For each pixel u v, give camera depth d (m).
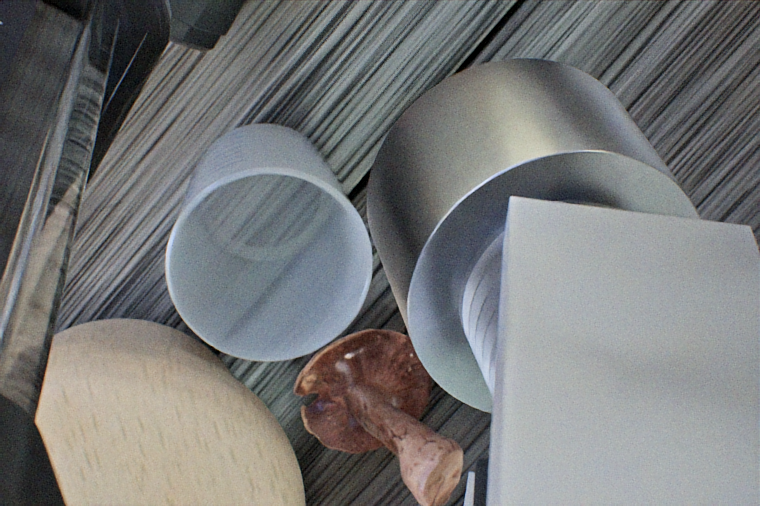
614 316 0.120
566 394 0.108
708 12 0.439
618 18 0.437
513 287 0.122
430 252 0.153
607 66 0.441
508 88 0.162
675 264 0.129
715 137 0.452
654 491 0.098
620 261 0.129
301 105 0.437
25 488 0.099
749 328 0.120
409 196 0.159
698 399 0.109
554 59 0.439
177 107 0.434
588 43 0.439
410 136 0.164
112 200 0.441
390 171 0.165
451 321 0.158
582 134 0.154
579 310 0.120
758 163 0.456
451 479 0.427
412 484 0.422
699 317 0.121
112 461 0.402
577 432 0.104
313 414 0.460
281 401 0.468
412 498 0.483
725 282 0.127
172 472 0.405
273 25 0.428
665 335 0.118
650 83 0.444
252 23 0.428
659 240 0.133
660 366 0.113
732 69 0.445
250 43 0.430
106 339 0.408
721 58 0.444
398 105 0.440
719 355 0.116
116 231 0.445
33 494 0.100
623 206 0.155
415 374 0.462
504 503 0.095
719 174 0.456
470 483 0.152
